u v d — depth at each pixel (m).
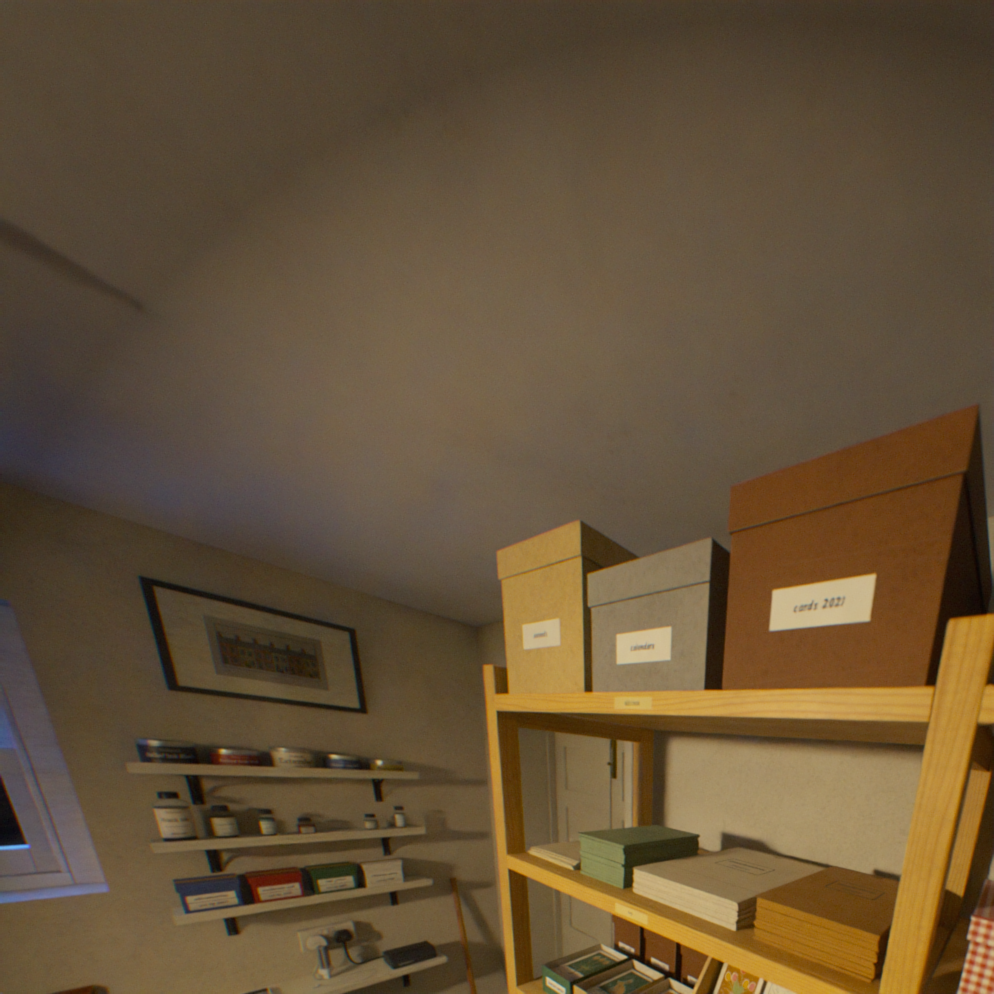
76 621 1.027
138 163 0.355
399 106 0.307
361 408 0.603
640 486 0.715
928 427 0.363
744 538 0.480
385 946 1.704
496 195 0.352
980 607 0.610
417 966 1.655
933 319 0.412
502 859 0.932
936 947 0.686
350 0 0.264
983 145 0.297
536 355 0.493
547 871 0.829
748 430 0.572
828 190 0.328
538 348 0.484
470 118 0.309
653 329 0.449
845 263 0.374
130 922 1.183
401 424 0.627
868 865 0.930
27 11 0.281
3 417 0.705
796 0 0.248
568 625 0.693
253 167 0.350
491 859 1.987
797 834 1.020
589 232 0.370
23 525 0.953
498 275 0.412
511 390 0.546
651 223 0.360
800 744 0.975
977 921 0.424
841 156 0.309
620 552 0.698
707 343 0.458
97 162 0.357
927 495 0.375
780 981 0.538
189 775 1.212
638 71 0.280
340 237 0.394
